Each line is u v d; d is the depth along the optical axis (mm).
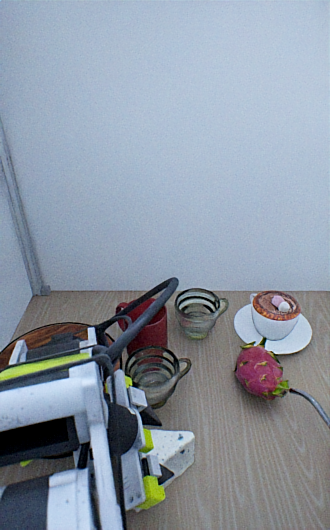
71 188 770
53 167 747
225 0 589
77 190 772
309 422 605
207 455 565
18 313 821
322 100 662
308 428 596
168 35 618
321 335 764
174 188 761
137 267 869
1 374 272
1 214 743
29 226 822
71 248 848
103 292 904
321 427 597
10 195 766
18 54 642
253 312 733
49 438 215
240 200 769
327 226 793
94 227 817
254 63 635
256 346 689
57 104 683
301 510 499
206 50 627
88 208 793
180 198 772
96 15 607
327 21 599
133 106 679
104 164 740
